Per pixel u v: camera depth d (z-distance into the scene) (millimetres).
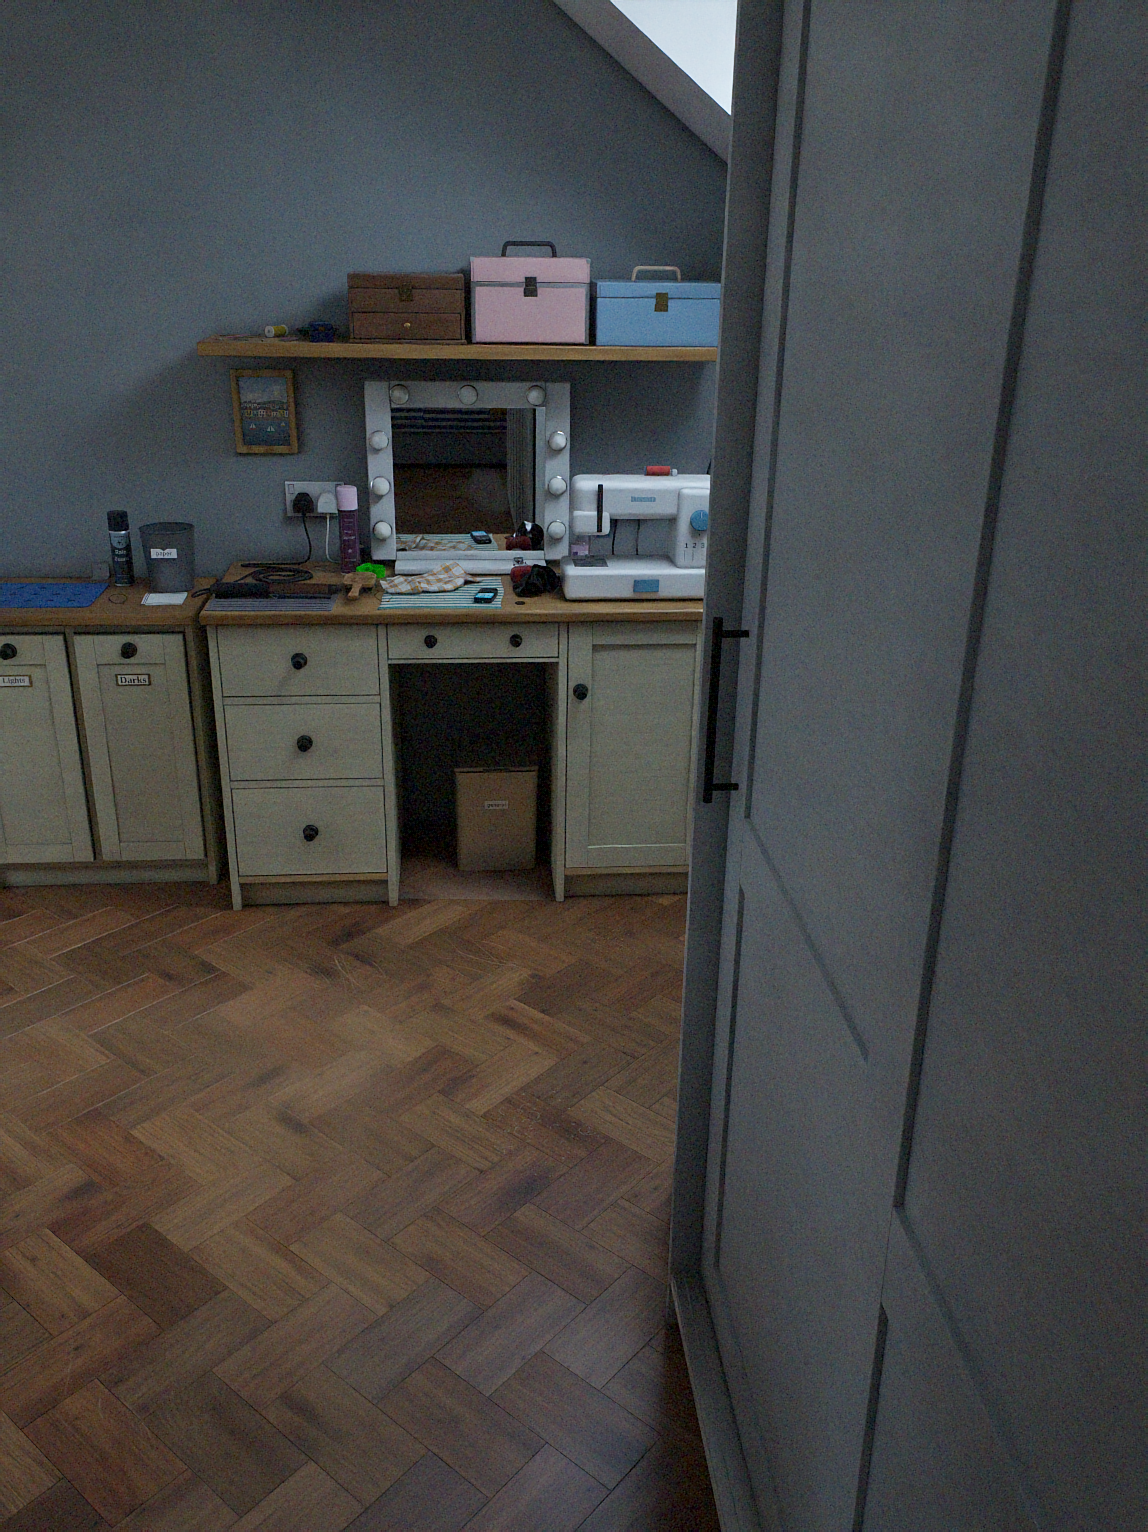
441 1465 1801
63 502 3297
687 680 3114
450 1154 2395
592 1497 1760
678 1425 1866
